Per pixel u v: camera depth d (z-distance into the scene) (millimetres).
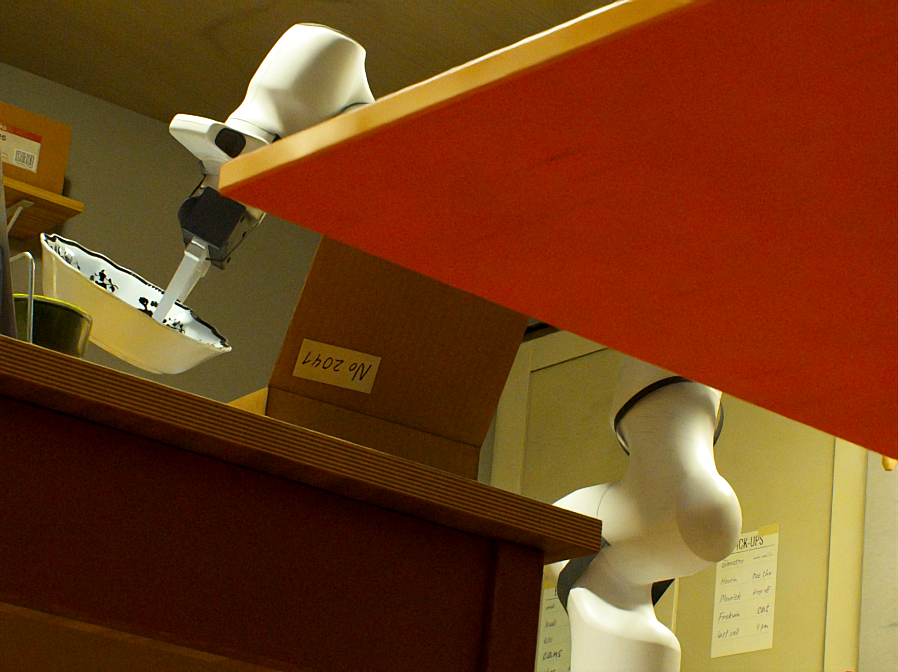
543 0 4726
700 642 4514
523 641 1993
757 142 830
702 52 773
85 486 1801
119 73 5204
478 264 956
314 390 2036
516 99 817
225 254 2480
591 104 815
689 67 784
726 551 2634
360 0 4796
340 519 1925
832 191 861
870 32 751
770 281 944
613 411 2757
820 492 4375
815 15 744
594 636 2640
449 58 4992
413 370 2071
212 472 1866
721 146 836
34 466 1780
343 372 2043
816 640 4285
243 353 5415
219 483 1868
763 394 1064
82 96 5306
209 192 2458
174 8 4903
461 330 2082
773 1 738
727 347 1014
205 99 5283
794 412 1082
